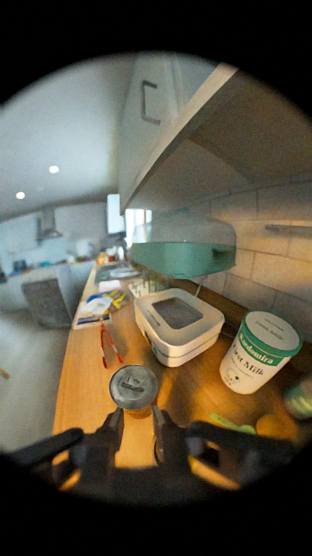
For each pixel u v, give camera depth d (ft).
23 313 5.519
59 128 1.086
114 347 0.958
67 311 4.844
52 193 4.224
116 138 1.956
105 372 0.752
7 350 2.614
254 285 0.931
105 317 1.518
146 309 1.204
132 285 2.416
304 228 0.340
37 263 6.338
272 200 0.563
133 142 0.754
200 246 0.522
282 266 0.632
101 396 0.549
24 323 4.602
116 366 0.821
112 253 6.497
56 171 2.675
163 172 0.779
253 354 0.411
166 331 0.880
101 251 8.898
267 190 0.566
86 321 1.405
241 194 0.816
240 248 1.028
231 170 0.580
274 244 0.668
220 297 1.361
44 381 2.143
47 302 4.331
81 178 3.797
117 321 1.444
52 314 4.595
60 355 3.321
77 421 0.348
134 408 0.310
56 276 4.167
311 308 0.406
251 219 0.817
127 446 0.264
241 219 0.922
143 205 1.821
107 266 5.235
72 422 0.333
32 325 4.609
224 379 0.588
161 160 0.502
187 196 1.343
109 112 1.070
